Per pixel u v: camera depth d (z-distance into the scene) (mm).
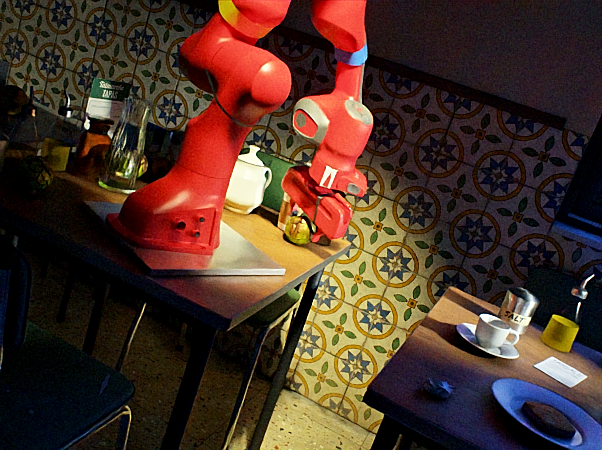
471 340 1208
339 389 2213
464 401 959
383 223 2085
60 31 2486
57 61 2509
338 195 1342
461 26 1922
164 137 1675
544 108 1862
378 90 2040
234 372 2272
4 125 1627
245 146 2242
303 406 2205
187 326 2244
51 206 1175
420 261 2053
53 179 1327
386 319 2119
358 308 2152
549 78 1847
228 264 1148
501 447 862
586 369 1277
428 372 1017
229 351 2364
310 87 2126
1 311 804
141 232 1103
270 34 2157
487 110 1922
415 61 1986
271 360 2302
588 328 1717
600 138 1923
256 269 1172
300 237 1411
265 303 1106
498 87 1903
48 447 1009
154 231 1112
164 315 2456
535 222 1907
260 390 2214
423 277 2055
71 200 1241
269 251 1337
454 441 854
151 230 1108
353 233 2128
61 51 2496
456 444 853
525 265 1932
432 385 936
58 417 1072
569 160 1852
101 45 2422
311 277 1595
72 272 2170
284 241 1440
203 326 1021
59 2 2472
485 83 1915
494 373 1102
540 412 968
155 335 2341
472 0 1902
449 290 1494
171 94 2331
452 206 1994
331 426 2142
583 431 974
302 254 1391
